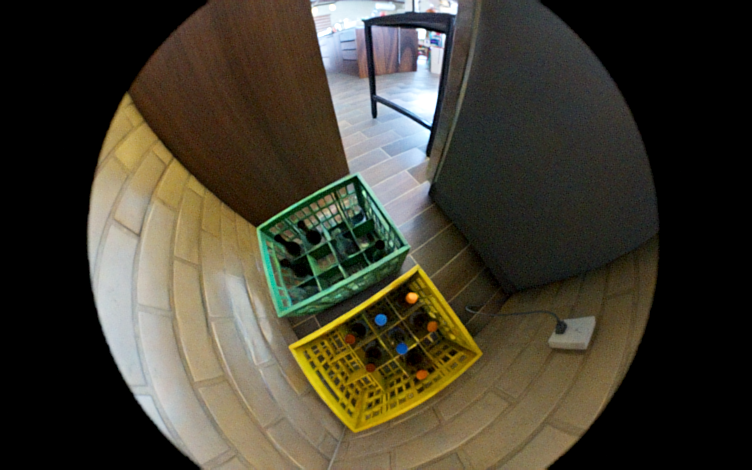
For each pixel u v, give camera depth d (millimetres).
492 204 451
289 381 347
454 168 524
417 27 482
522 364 208
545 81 88
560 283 299
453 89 310
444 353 441
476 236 608
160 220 162
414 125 1085
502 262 520
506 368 243
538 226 311
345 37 1180
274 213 788
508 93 190
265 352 352
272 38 165
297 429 201
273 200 720
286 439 145
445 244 707
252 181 563
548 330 217
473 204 536
